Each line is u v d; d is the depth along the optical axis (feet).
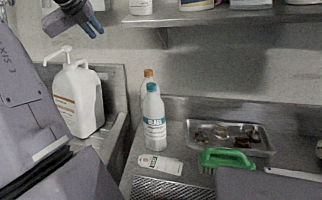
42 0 3.781
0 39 0.890
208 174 2.592
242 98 3.175
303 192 0.554
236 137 2.835
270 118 3.022
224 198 0.569
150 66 3.566
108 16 3.659
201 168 2.609
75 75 3.351
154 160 2.863
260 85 3.064
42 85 0.894
